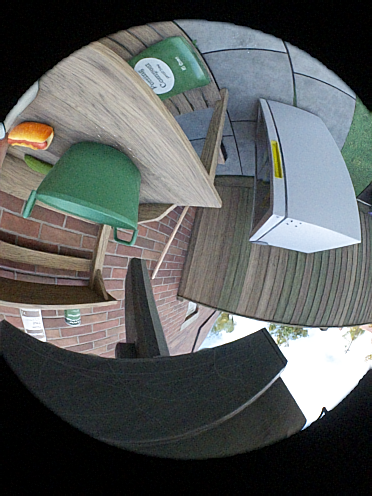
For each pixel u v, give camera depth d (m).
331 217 0.288
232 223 1.386
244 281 1.216
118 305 0.762
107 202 0.188
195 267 1.461
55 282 0.396
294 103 0.353
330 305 0.748
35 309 0.203
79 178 0.151
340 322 0.607
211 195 0.339
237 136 0.875
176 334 1.649
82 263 0.497
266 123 0.403
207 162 0.374
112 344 0.692
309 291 0.907
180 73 0.255
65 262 0.417
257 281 1.165
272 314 1.029
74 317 0.347
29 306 0.166
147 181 0.330
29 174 0.200
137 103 0.101
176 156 0.211
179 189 0.345
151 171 0.277
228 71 0.314
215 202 0.376
